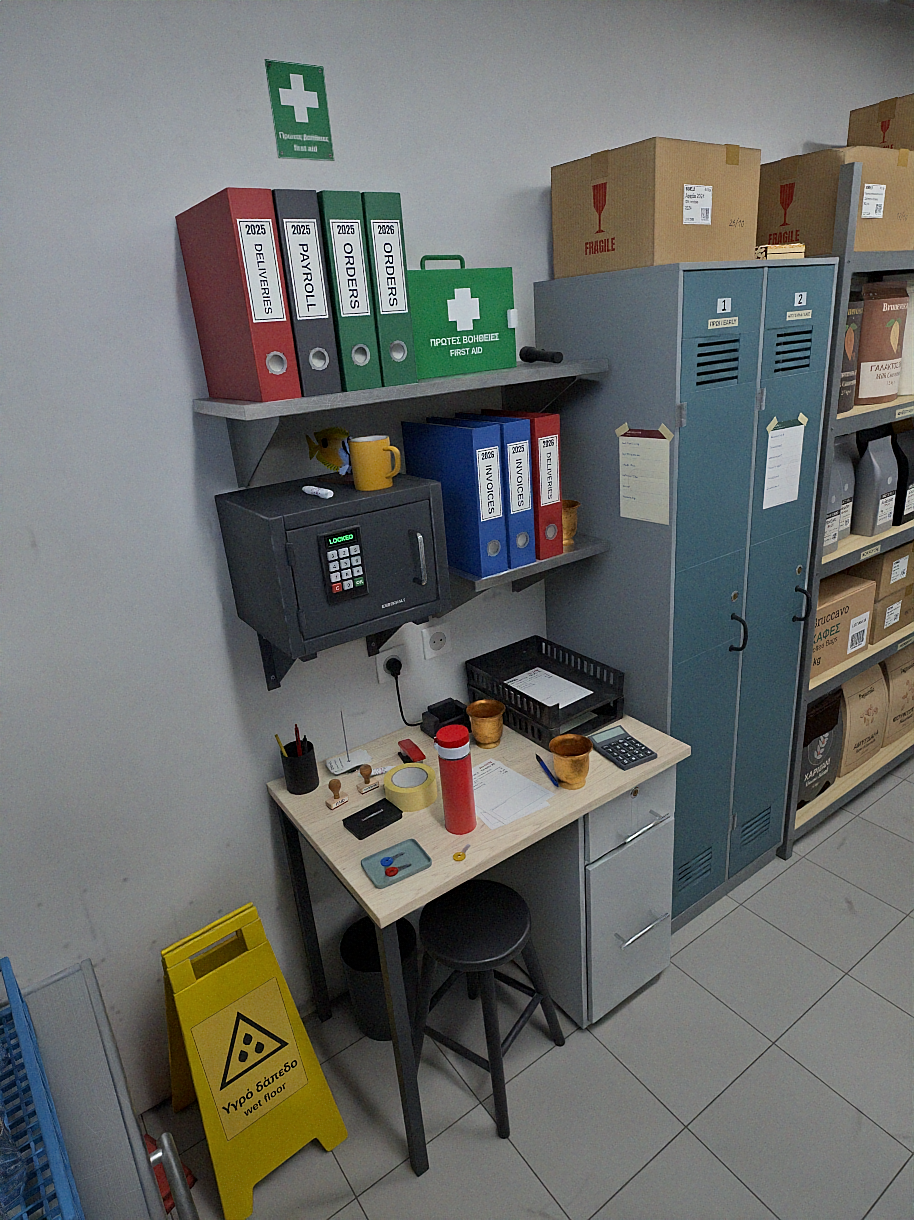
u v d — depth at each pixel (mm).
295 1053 1618
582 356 1758
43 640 1395
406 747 1754
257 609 1466
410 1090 1515
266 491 1500
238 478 1526
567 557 1728
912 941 2085
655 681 1845
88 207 1266
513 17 1627
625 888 1793
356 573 1389
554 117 1749
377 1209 1550
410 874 1410
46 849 1495
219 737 1652
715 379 1804
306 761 1670
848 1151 1588
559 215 1720
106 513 1403
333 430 1515
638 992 1995
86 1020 973
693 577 1764
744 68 2060
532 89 1697
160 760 1586
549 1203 1537
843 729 2570
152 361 1383
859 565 2444
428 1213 1536
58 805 1487
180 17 1274
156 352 1383
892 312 2068
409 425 1683
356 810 1621
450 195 1646
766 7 2050
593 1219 1504
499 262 1762
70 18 1189
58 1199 681
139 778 1570
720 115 2052
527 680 1989
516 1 1621
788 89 2182
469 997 2012
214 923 1538
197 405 1418
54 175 1228
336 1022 1978
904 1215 1470
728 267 1564
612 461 1768
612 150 1564
